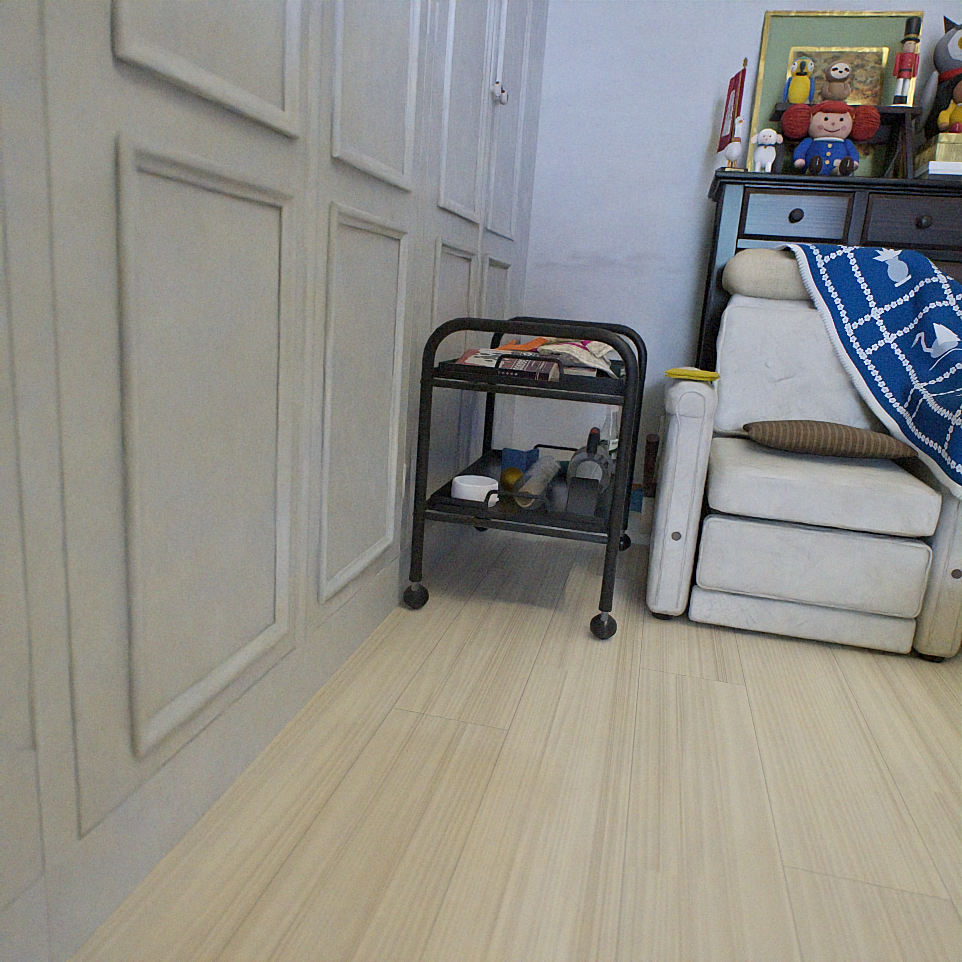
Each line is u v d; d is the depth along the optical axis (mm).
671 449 1614
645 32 2437
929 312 1745
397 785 1066
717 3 2375
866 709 1377
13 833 663
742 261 1926
